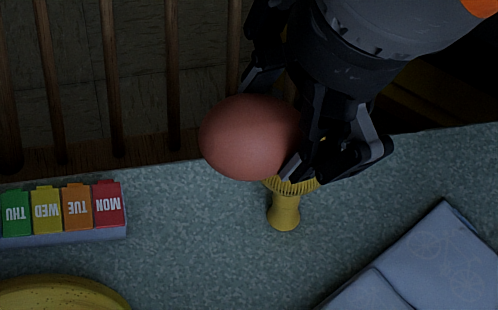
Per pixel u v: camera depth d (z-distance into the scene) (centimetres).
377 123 219.3
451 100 195.2
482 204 126.4
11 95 155.3
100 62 227.5
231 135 96.5
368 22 79.9
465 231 123.5
